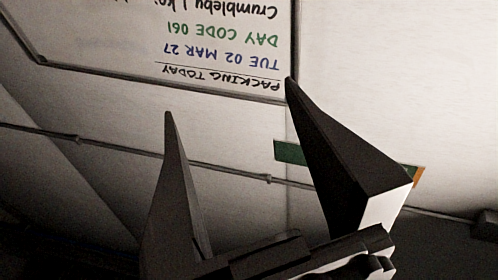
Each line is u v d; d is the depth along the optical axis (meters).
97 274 3.421
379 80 0.961
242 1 0.882
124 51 1.138
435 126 1.036
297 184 1.460
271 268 0.130
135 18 1.020
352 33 0.874
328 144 0.160
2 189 2.614
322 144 0.167
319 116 0.169
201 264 0.131
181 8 0.949
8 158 2.123
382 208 0.156
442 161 1.142
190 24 0.981
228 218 1.965
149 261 0.133
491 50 0.819
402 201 0.158
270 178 1.475
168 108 1.320
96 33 1.110
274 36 0.935
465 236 1.445
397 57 0.893
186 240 0.137
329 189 0.180
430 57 0.870
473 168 1.130
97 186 2.110
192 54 1.066
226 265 0.130
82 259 3.179
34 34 1.195
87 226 2.809
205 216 2.031
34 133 1.725
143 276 0.131
